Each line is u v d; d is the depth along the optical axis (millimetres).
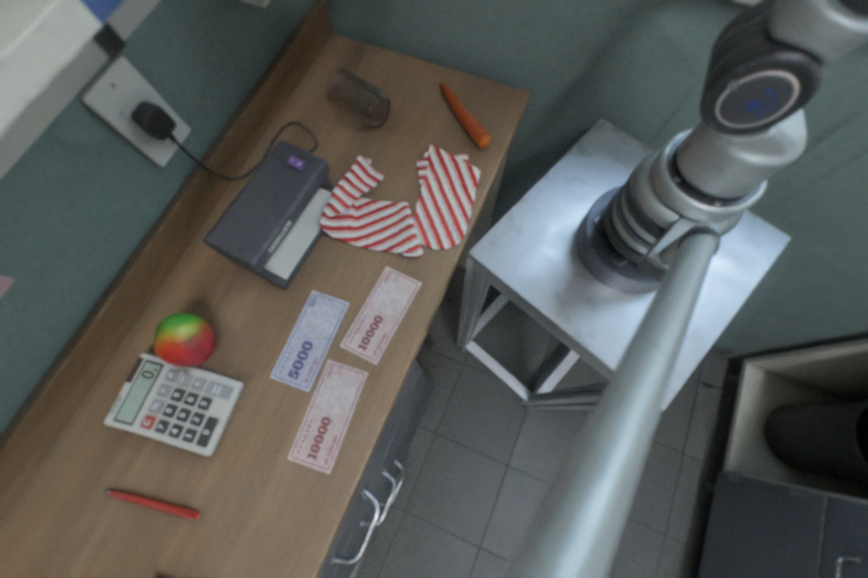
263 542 456
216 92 543
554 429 1333
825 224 692
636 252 473
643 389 161
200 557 452
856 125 523
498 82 665
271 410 503
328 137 638
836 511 819
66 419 499
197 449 477
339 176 613
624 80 594
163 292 559
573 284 551
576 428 1332
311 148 632
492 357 1417
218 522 463
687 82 559
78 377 493
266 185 506
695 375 1378
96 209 451
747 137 308
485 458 1310
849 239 702
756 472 1178
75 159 412
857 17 224
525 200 596
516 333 1442
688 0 469
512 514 1255
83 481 482
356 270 562
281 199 501
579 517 116
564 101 671
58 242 427
